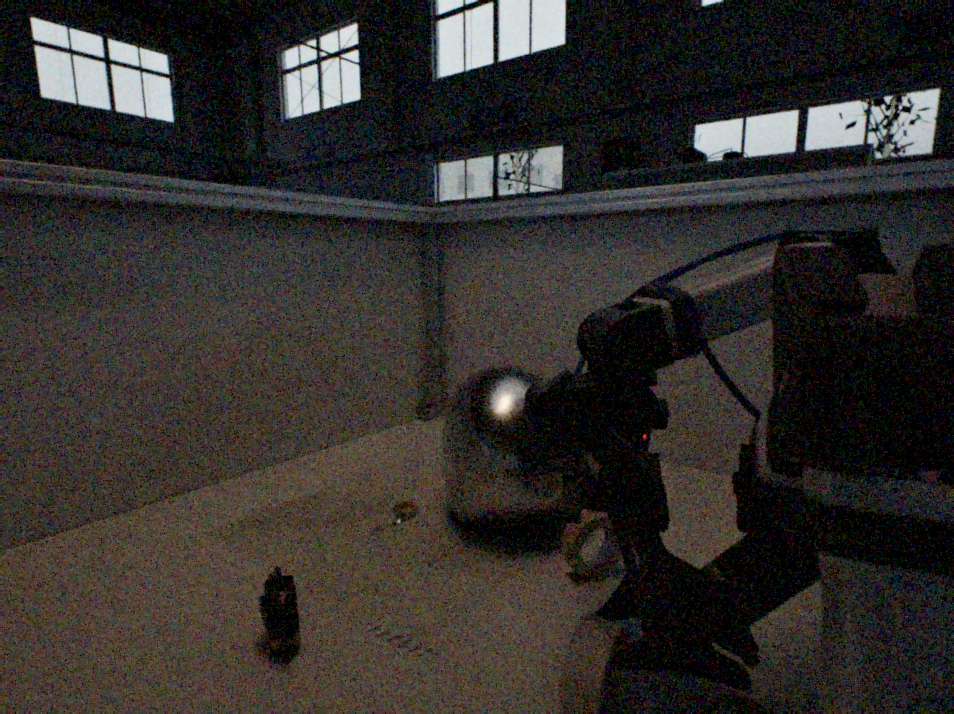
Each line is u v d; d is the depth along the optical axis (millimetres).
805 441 219
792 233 570
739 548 472
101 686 560
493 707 528
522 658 593
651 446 1189
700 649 464
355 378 1332
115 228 904
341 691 550
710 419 1104
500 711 523
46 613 679
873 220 898
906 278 282
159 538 864
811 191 912
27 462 845
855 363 207
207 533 879
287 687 556
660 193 1064
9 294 807
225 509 965
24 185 777
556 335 1297
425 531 878
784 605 679
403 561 789
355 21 14466
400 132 13908
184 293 1000
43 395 852
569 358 1284
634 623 649
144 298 949
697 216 1066
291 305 1174
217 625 653
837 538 203
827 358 210
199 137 17562
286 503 986
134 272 933
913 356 201
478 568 769
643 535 481
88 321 888
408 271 1435
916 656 190
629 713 519
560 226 1251
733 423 1077
